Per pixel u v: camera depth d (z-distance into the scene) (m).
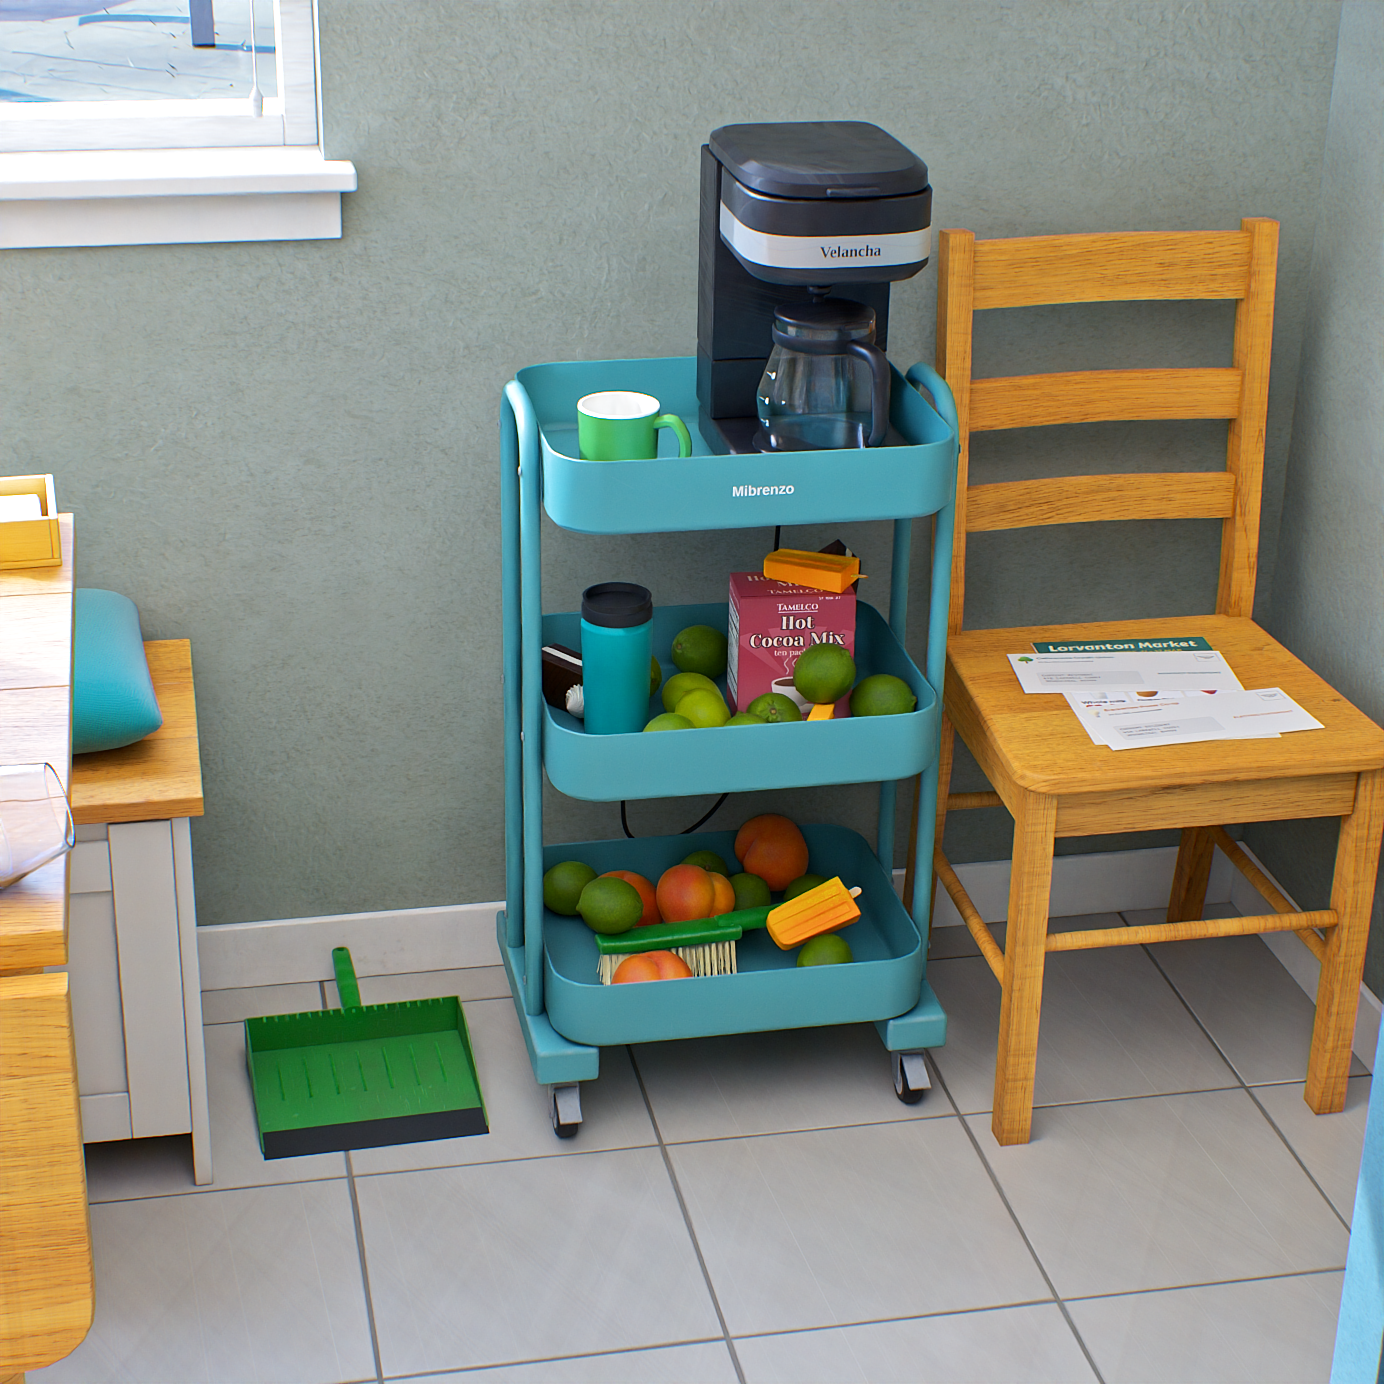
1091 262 2.910
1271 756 2.711
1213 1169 2.820
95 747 2.606
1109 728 2.761
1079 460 3.079
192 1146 2.825
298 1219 2.709
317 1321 2.558
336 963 3.071
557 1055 2.789
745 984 2.795
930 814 2.849
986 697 2.834
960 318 2.873
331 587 2.956
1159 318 3.026
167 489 2.871
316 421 2.874
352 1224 2.702
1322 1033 2.888
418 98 2.754
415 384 2.879
